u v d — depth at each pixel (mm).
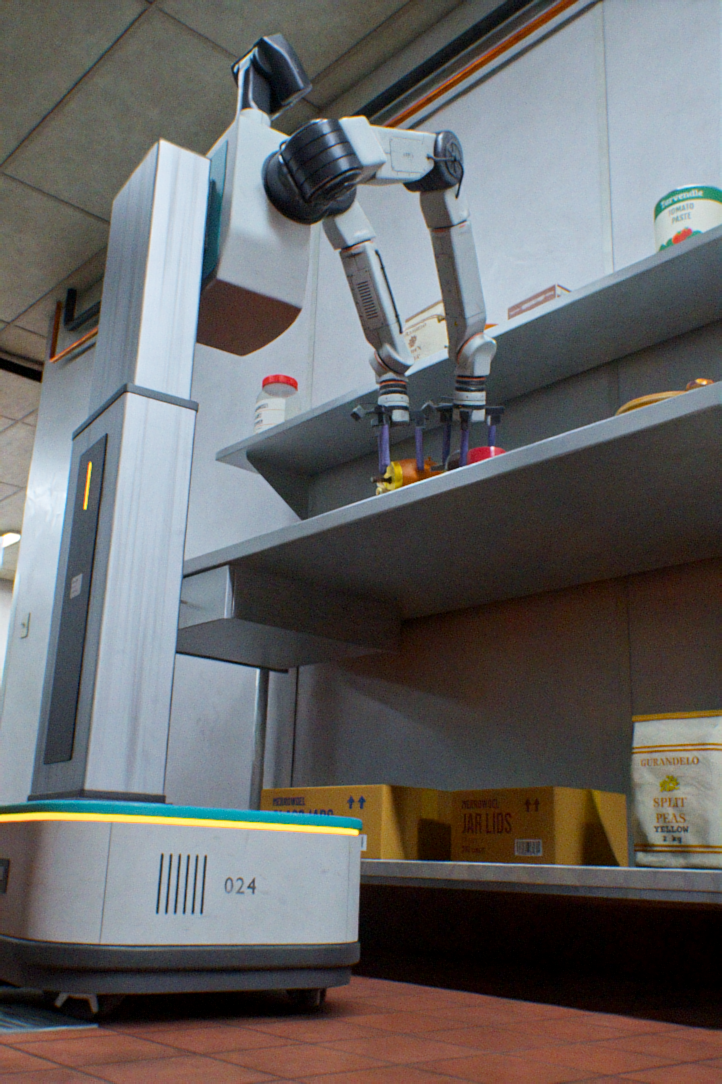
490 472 1889
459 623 2839
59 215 4671
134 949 1278
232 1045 1183
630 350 2583
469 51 3361
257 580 2531
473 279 2140
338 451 3284
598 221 2781
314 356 3639
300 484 3462
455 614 2857
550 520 2100
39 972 1289
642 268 2245
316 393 3581
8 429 7043
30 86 3894
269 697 3402
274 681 3401
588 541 2223
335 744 3110
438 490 1981
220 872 1361
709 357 2428
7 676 4976
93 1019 1332
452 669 2821
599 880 1578
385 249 3466
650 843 1740
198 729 3669
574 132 2923
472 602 2767
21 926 1322
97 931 1277
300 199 1757
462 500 2006
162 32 3613
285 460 3374
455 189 2063
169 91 3891
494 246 3067
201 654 2937
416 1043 1244
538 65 3097
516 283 2964
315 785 3136
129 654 1492
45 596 4855
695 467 1801
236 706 3529
